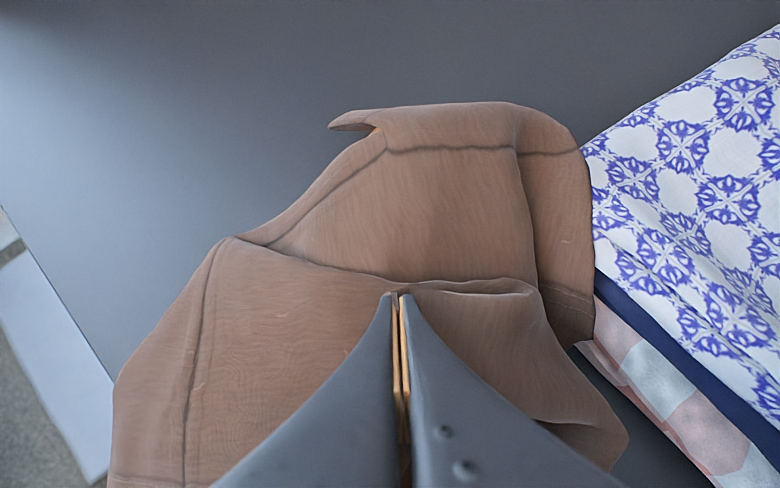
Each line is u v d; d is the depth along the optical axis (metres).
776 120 0.158
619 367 0.167
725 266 0.152
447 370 0.101
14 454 0.903
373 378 0.099
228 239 0.190
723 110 0.163
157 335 0.182
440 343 0.110
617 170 0.161
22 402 0.943
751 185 0.161
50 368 0.959
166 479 0.163
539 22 0.263
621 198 0.153
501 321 0.139
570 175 0.156
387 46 0.260
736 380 0.133
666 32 0.257
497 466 0.077
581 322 0.168
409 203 0.149
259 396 0.165
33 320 1.003
